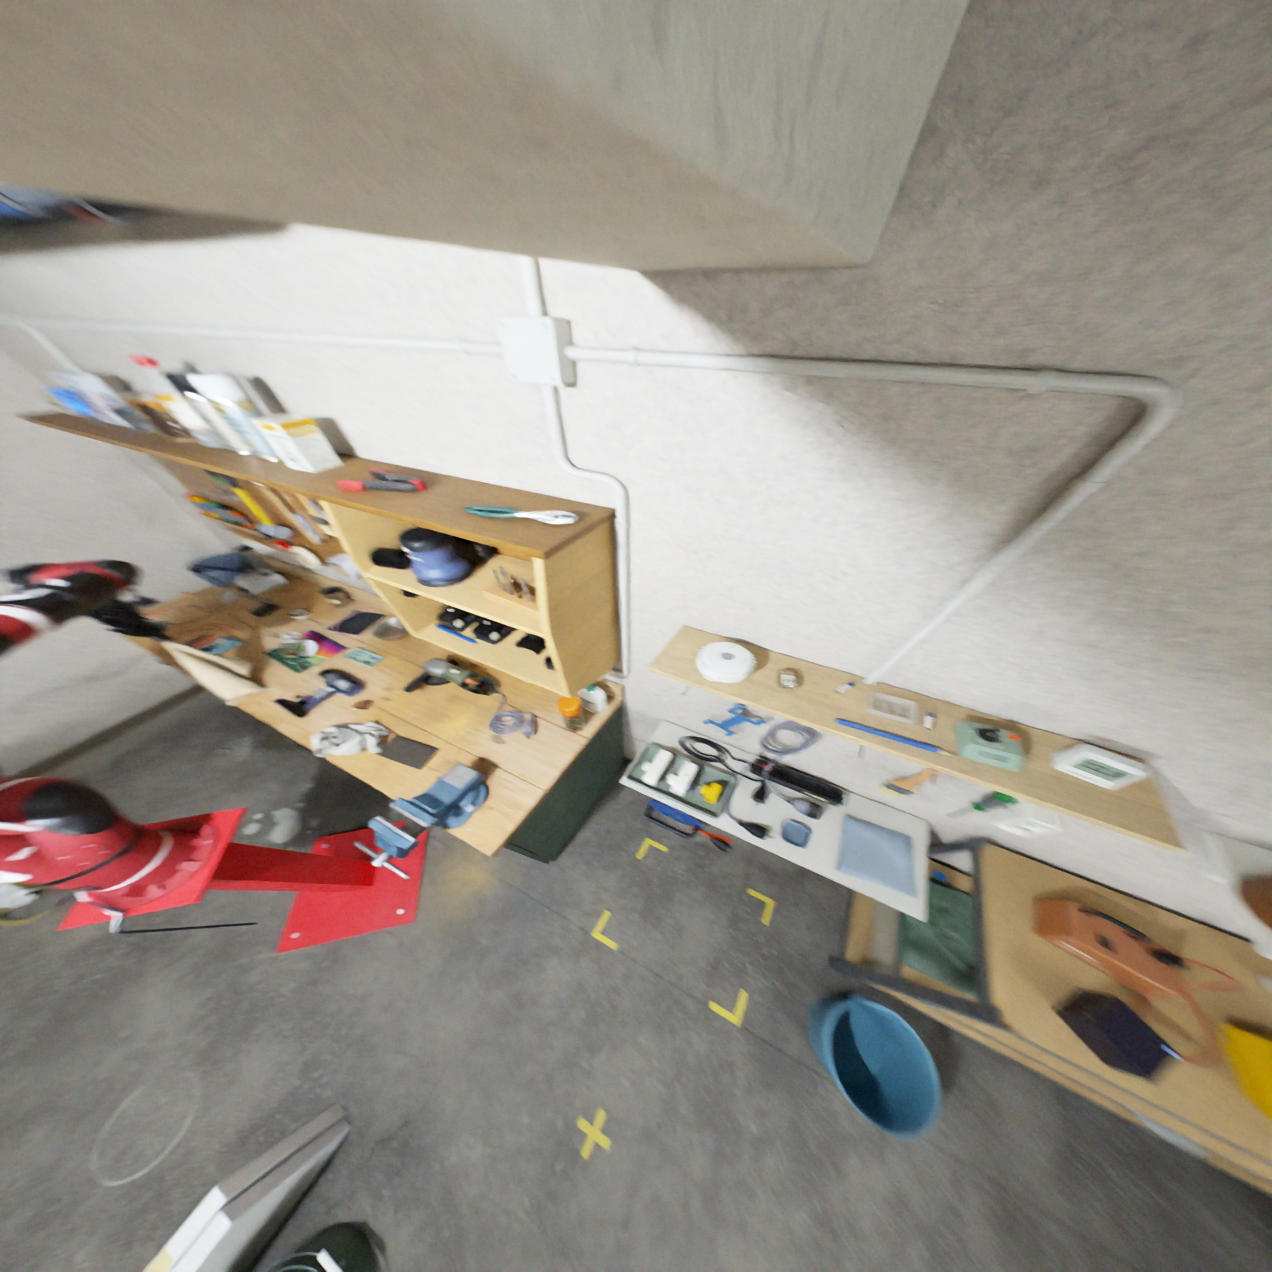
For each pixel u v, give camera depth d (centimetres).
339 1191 101.9
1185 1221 99.9
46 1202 100.2
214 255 64.6
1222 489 35.9
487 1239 96.9
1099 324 31.7
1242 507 36.2
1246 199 25.4
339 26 5.6
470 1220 98.9
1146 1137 110.1
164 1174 103.6
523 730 119.4
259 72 6.7
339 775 191.9
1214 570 40.6
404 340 59.5
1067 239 29.3
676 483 60.2
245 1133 108.9
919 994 95.3
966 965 105.0
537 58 6.5
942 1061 120.8
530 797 105.9
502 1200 101.2
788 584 66.0
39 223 55.2
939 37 22.5
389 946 141.0
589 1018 127.3
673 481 60.2
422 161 10.7
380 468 84.7
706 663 73.5
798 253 26.9
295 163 11.0
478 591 83.1
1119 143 25.8
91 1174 103.5
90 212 48.9
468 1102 113.6
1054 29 24.0
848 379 41.4
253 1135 108.6
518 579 86.9
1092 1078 90.5
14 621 69.6
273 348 75.7
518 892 154.4
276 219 18.4
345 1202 100.7
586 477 64.8
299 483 77.1
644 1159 106.3
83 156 10.7
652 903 152.1
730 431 50.7
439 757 114.9
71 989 131.2
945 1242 97.3
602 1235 97.5
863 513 51.5
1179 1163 106.8
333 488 75.2
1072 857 92.6
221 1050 120.9
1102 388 33.1
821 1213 100.2
